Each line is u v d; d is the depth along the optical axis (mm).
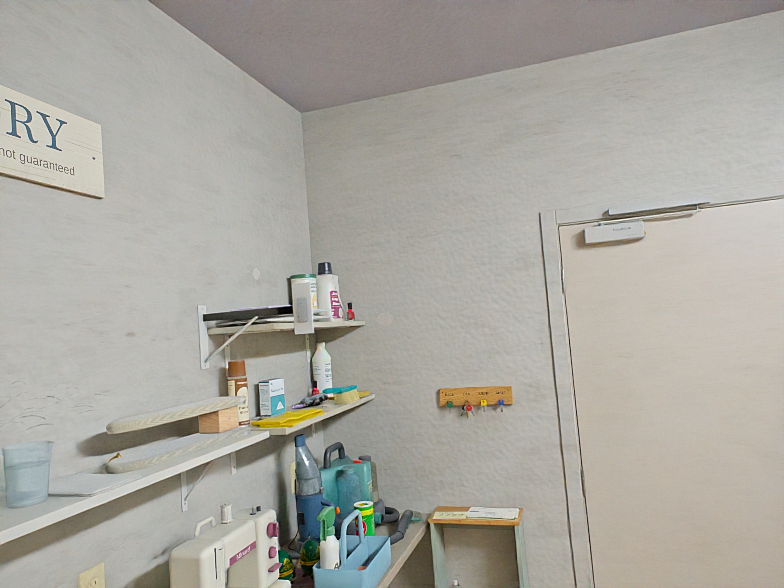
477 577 2340
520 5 1905
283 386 2112
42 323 1288
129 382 1513
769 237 2073
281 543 2158
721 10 2052
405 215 2493
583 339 2251
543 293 2302
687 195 2148
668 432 2147
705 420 2112
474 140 2412
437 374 2422
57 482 1204
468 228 2405
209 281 1880
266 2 1779
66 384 1332
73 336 1362
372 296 2525
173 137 1777
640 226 2163
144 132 1657
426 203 2466
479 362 2370
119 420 1341
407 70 2312
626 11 2000
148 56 1706
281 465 2208
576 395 2251
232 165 2076
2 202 1227
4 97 1238
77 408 1355
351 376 2541
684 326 2144
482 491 2346
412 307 2467
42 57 1357
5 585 1162
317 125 2640
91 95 1485
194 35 1934
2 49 1264
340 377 2557
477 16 1951
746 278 2089
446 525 2362
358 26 1954
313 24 1921
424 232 2463
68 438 1325
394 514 2314
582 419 2241
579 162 2279
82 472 1341
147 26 1715
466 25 2003
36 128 1303
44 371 1282
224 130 2048
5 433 1187
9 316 1217
